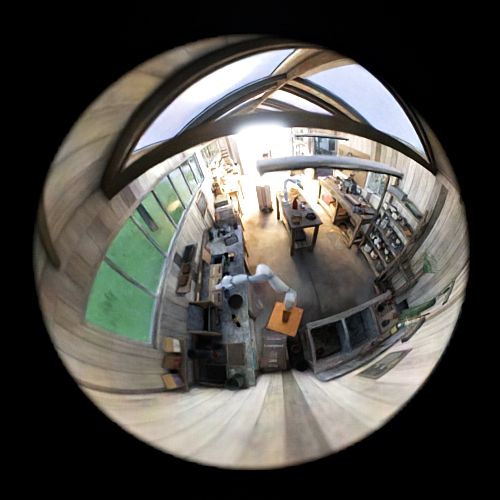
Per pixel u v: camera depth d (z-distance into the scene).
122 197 0.668
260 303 2.320
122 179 0.477
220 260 2.076
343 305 1.942
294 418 0.271
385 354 0.519
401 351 0.340
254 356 1.530
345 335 1.049
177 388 0.623
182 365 0.774
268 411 0.398
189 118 0.963
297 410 0.348
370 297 1.847
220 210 2.655
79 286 0.277
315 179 4.812
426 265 0.705
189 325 1.141
